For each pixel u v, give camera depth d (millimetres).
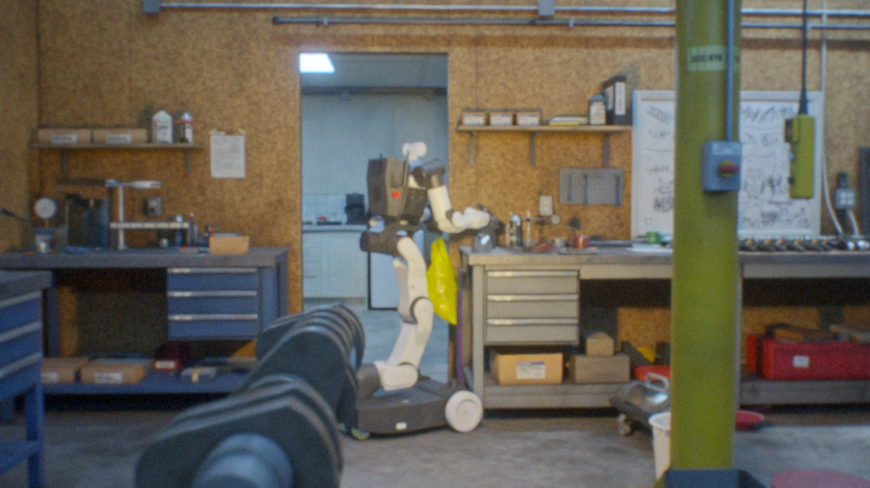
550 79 5091
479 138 5090
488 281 4263
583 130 4882
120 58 4966
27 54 4798
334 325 1411
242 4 4964
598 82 5106
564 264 4260
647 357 4940
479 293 4275
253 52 5000
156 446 970
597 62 5099
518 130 4880
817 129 5127
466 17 5047
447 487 3386
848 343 4436
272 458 931
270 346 1809
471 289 5011
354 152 9227
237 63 4999
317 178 9224
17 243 4669
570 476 3516
